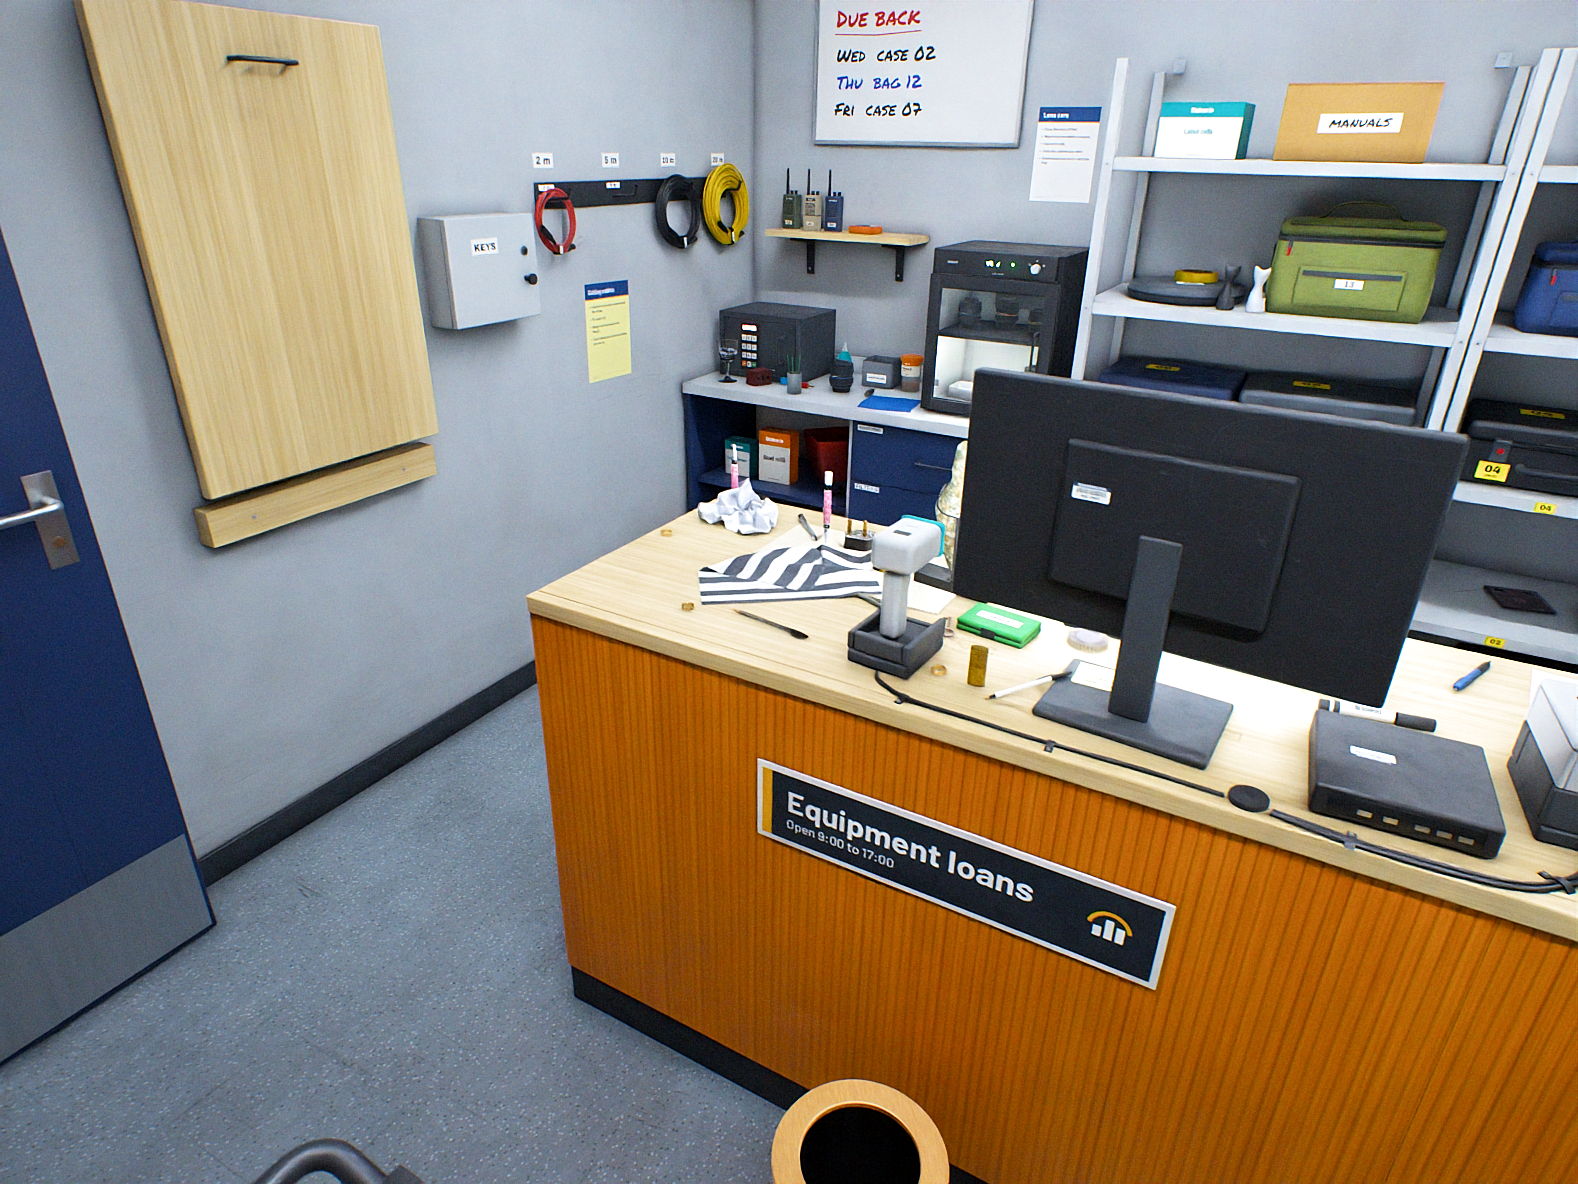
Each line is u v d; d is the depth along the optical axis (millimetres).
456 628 2744
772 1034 1662
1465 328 2209
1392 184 2606
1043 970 1308
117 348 1819
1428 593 2636
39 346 1709
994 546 1273
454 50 2311
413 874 2278
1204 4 2671
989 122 3051
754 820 1489
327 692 2409
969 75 3031
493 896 2217
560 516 3024
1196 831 1119
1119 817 1163
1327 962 1095
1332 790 1058
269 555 2187
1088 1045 1316
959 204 3202
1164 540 1128
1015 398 1186
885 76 3161
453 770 2656
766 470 3542
